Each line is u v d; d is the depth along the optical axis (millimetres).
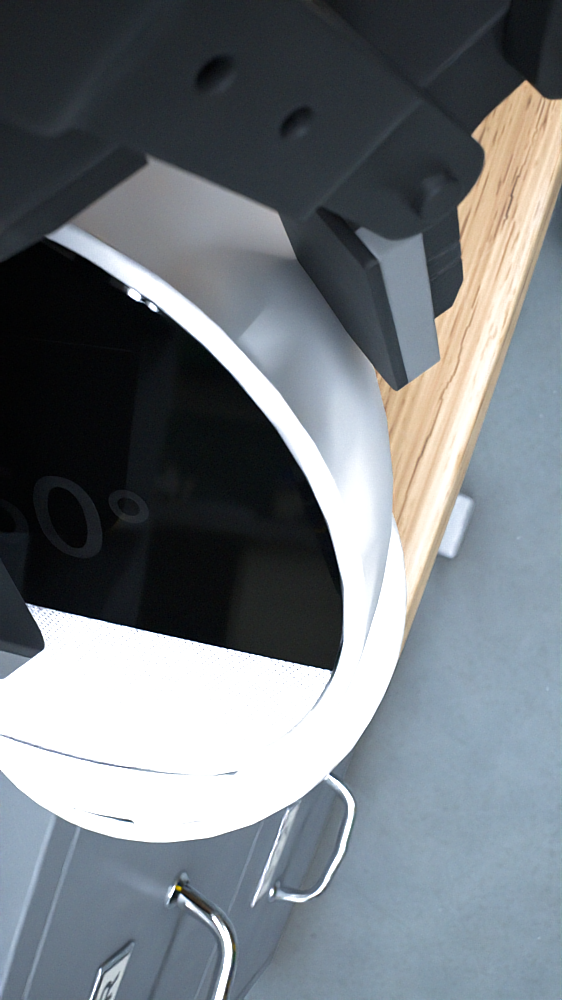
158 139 53
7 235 63
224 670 143
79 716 163
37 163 58
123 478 123
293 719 146
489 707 975
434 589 995
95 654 150
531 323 989
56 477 126
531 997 942
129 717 159
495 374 282
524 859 955
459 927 965
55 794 195
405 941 977
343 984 988
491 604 981
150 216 111
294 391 111
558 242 987
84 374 113
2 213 60
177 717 155
